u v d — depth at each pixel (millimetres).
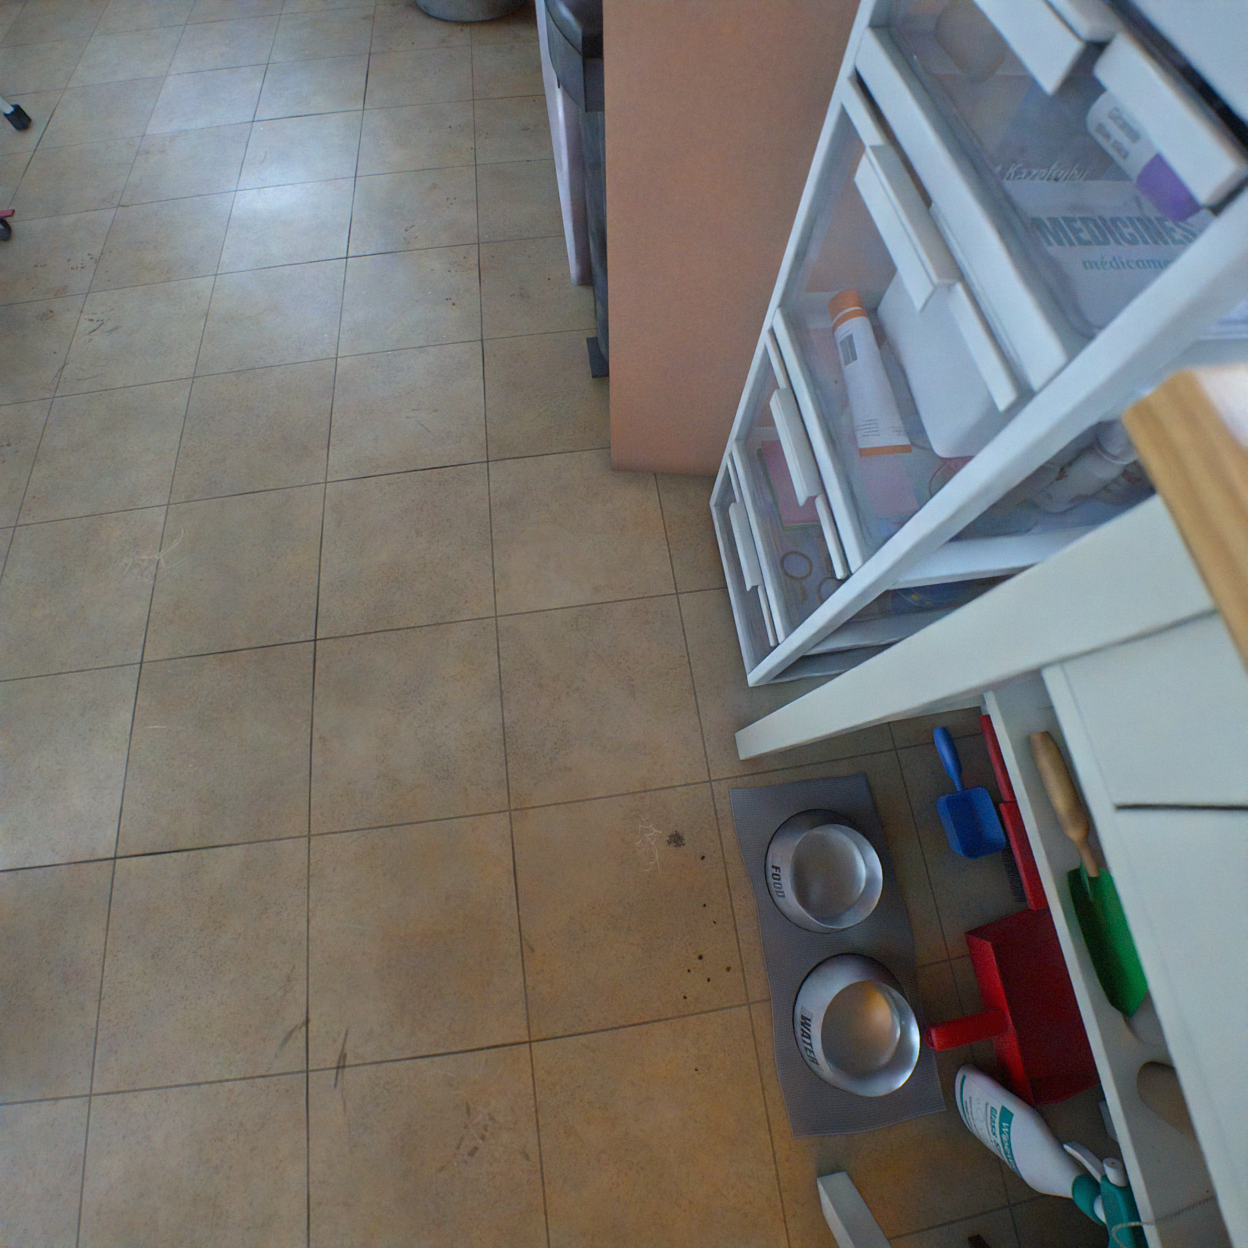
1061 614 199
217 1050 632
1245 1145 146
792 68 384
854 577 413
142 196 1160
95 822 716
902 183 277
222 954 669
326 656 808
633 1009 665
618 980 676
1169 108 149
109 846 707
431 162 1209
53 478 901
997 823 716
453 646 818
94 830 713
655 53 380
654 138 437
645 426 812
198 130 1248
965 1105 614
